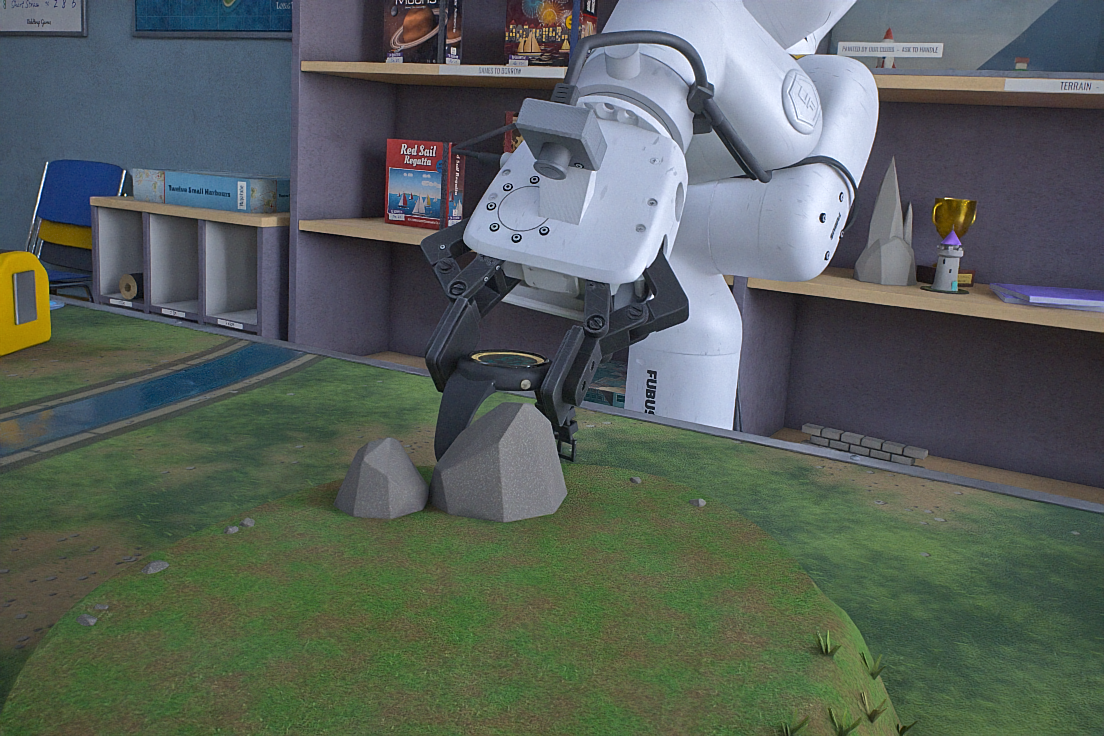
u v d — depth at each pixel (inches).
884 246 73.76
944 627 14.91
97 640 9.44
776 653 10.07
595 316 19.67
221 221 96.95
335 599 10.59
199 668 9.07
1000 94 66.17
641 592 11.26
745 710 8.98
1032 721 12.48
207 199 100.53
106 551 15.58
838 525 18.86
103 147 127.59
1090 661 14.15
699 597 11.23
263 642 9.61
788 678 9.59
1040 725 12.40
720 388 33.48
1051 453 78.16
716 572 11.94
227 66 115.23
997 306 65.85
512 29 87.69
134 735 8.02
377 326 106.86
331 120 96.07
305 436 22.15
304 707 8.57
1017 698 13.01
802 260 30.72
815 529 18.57
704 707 8.99
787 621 10.79
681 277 32.83
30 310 28.28
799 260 30.71
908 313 81.88
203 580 10.83
